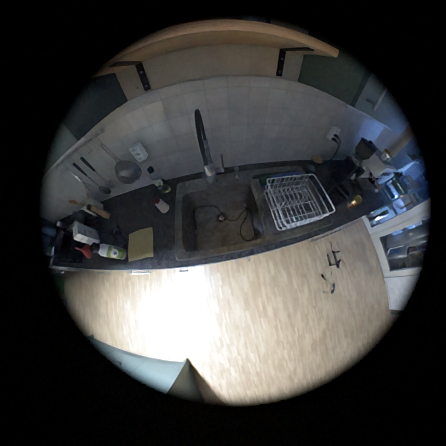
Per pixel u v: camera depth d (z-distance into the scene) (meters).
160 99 0.330
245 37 0.140
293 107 0.463
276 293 1.161
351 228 1.476
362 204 0.656
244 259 1.361
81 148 0.313
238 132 0.579
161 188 0.661
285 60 0.257
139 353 0.682
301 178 0.760
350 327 0.791
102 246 0.377
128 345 0.707
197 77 0.300
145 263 0.509
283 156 0.799
